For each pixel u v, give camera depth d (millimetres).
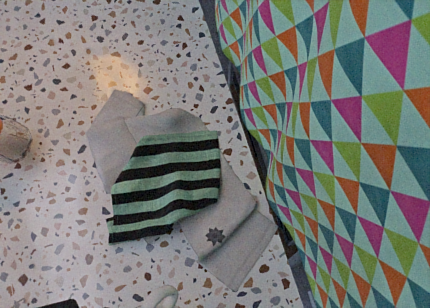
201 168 832
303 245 733
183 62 923
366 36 314
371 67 324
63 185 828
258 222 799
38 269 773
